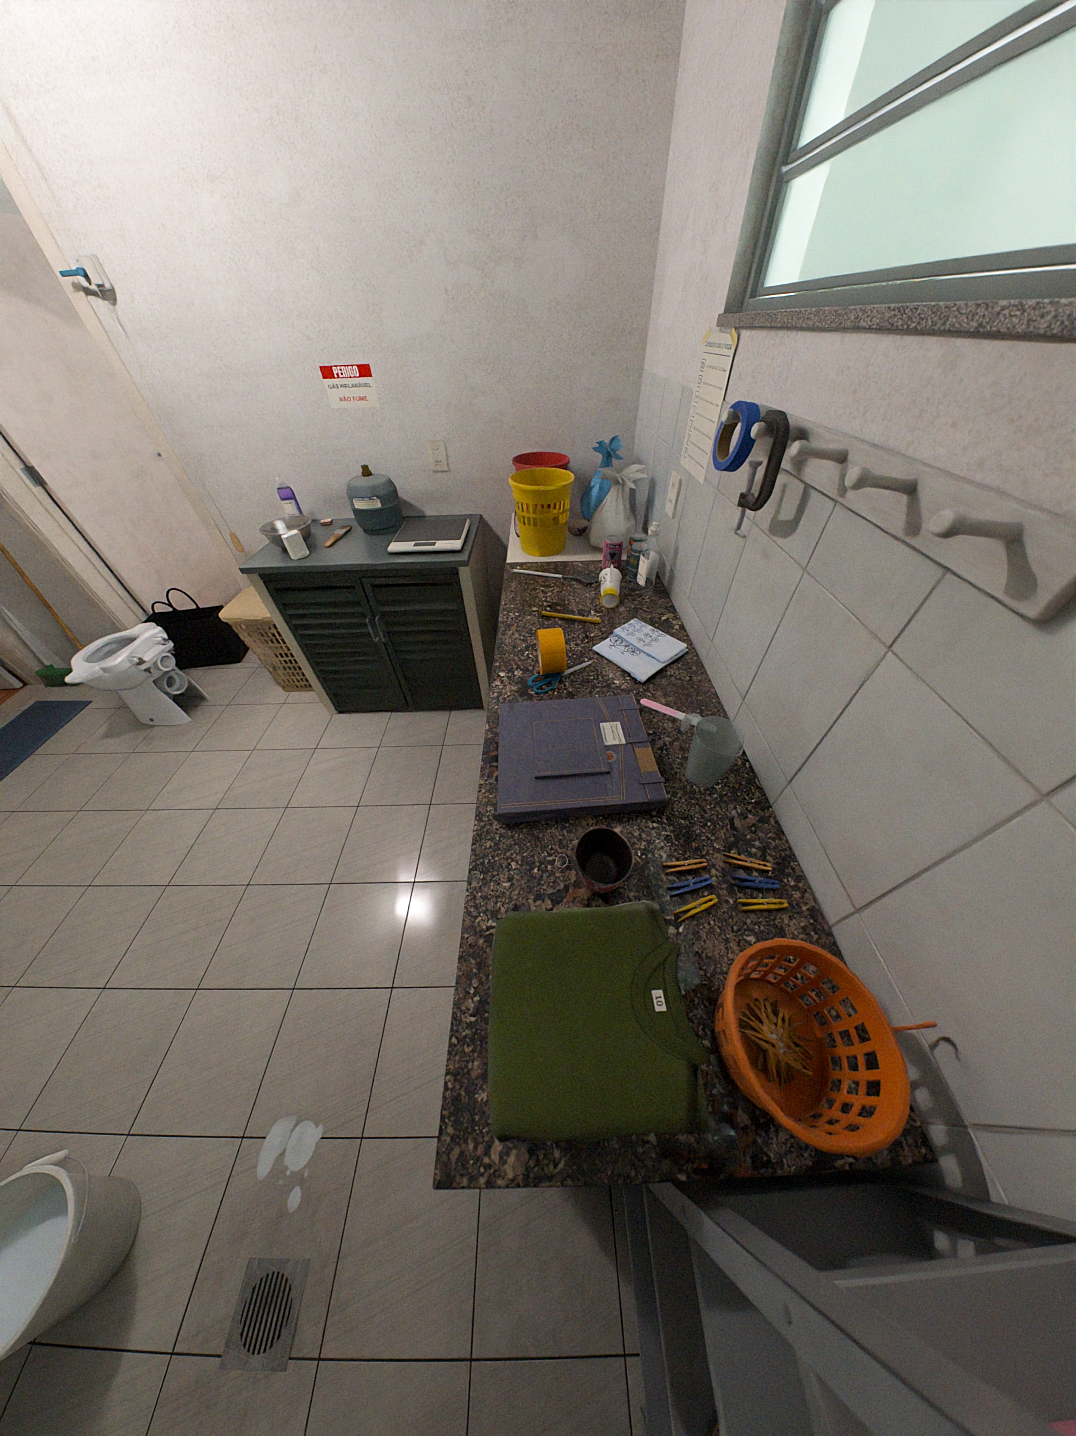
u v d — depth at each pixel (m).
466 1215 0.904
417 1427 0.703
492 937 0.571
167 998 1.217
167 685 2.093
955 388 0.378
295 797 1.756
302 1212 0.906
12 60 0.960
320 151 1.113
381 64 1.011
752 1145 0.416
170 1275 0.831
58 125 1.045
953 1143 0.389
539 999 0.461
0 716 2.151
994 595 0.335
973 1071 0.371
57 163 1.094
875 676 0.486
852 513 0.513
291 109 1.057
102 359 2.074
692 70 0.943
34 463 1.797
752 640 0.777
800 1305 0.225
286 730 2.051
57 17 0.921
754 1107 0.438
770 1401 0.345
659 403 1.318
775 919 0.581
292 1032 1.158
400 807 1.714
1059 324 0.287
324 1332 0.783
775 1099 0.440
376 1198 0.923
